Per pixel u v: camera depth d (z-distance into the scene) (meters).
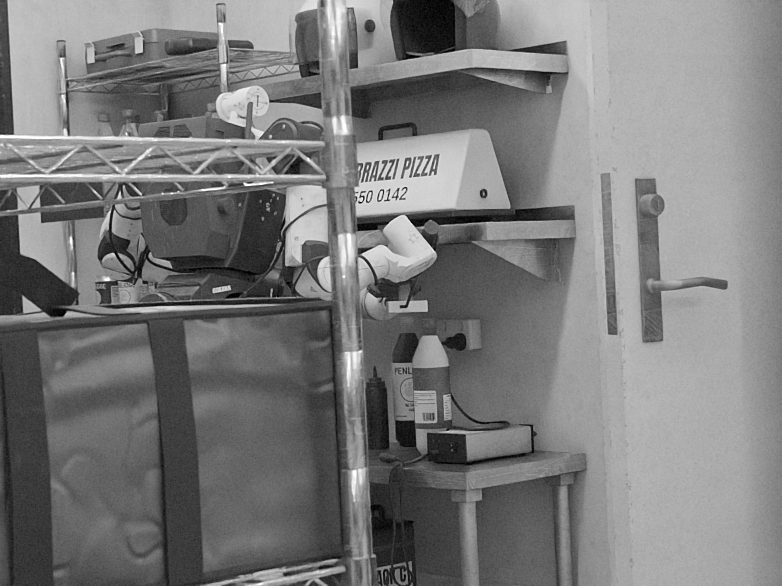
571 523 4.126
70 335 1.359
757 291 2.987
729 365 2.949
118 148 1.448
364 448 1.500
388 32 4.306
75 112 4.991
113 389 1.378
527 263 4.060
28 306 4.871
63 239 4.954
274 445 1.487
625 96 2.833
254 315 1.484
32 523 1.317
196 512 1.423
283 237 3.723
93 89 5.035
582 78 4.043
